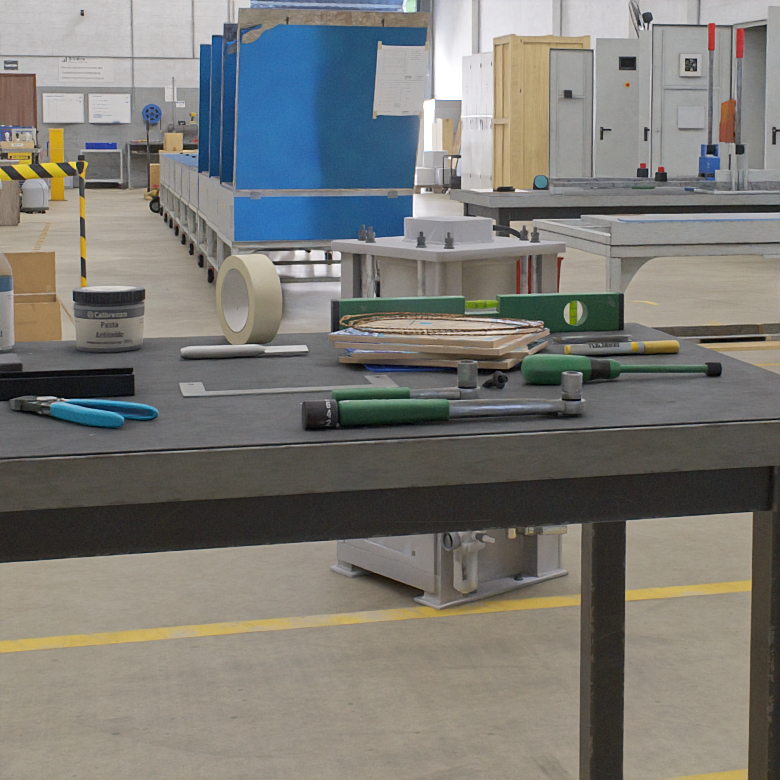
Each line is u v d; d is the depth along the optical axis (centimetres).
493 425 137.1
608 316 201.6
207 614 350.3
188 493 127.1
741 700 298.8
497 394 153.1
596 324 201.2
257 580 376.8
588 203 610.7
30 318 605.5
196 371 166.8
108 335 179.9
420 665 317.6
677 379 162.7
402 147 878.9
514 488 141.0
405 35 846.7
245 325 183.7
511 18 2700.3
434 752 273.4
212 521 133.9
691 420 139.8
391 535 138.3
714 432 139.3
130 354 179.1
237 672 313.1
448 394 147.0
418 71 857.7
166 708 293.6
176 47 2811.9
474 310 362.6
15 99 2746.8
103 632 337.6
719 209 632.4
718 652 326.1
